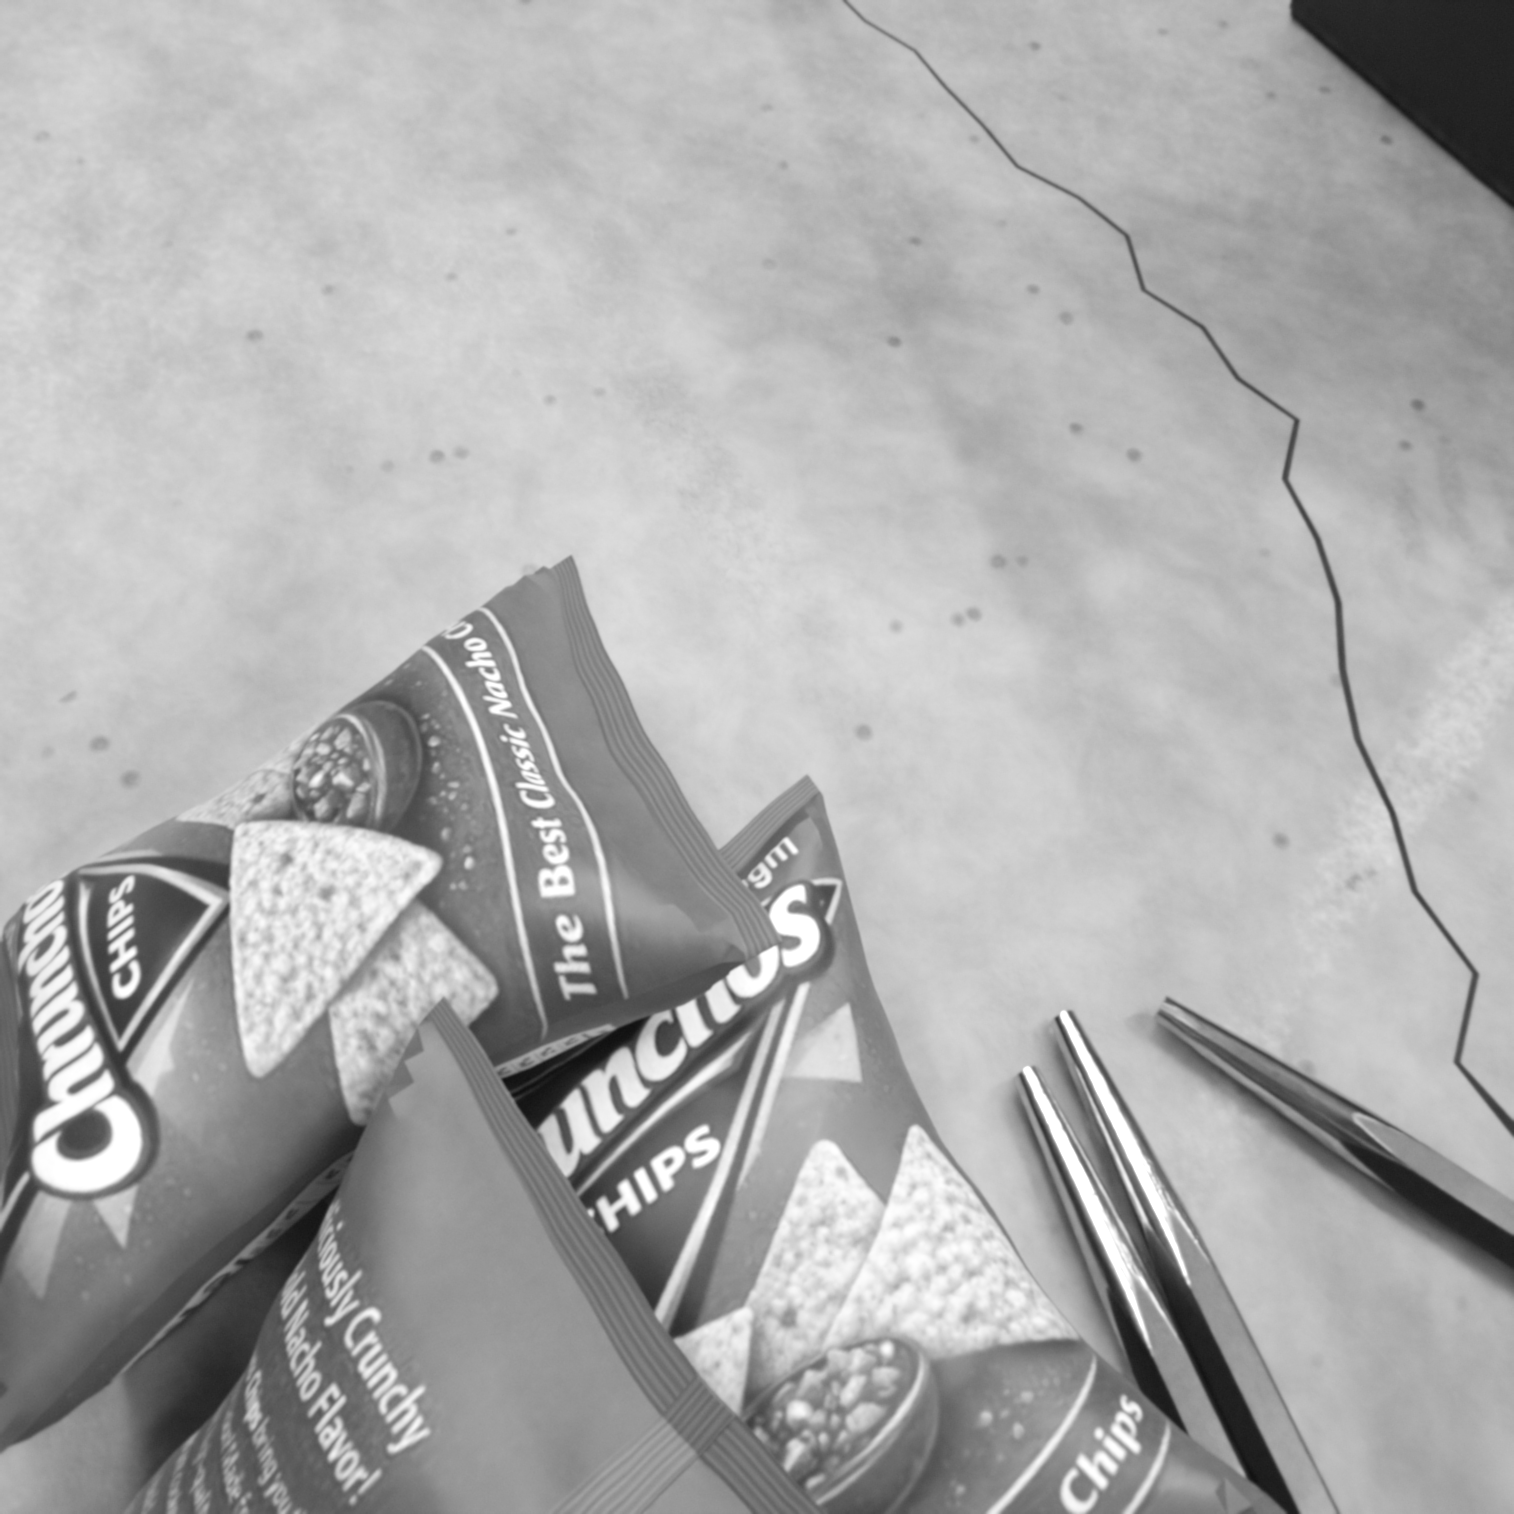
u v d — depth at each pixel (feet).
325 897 0.921
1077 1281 1.129
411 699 1.028
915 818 1.314
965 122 1.780
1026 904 1.281
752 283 1.623
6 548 1.385
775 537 1.455
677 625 1.396
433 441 1.483
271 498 1.435
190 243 1.592
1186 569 1.472
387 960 0.895
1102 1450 0.863
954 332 1.609
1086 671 1.404
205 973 0.919
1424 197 1.773
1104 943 1.268
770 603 1.416
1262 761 1.369
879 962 1.245
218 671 1.337
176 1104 0.886
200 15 1.776
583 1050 0.986
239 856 0.964
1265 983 1.261
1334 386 1.610
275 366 1.516
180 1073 0.892
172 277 1.566
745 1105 0.935
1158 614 1.443
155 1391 1.047
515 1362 0.773
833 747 1.344
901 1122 0.960
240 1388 0.825
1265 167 1.779
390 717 1.018
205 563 1.392
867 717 1.362
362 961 0.898
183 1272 0.891
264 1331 0.824
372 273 1.590
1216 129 1.807
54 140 1.654
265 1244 0.929
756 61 1.808
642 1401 0.789
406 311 1.566
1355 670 1.427
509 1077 1.036
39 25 1.746
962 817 1.318
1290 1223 1.162
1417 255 1.722
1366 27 1.834
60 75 1.707
